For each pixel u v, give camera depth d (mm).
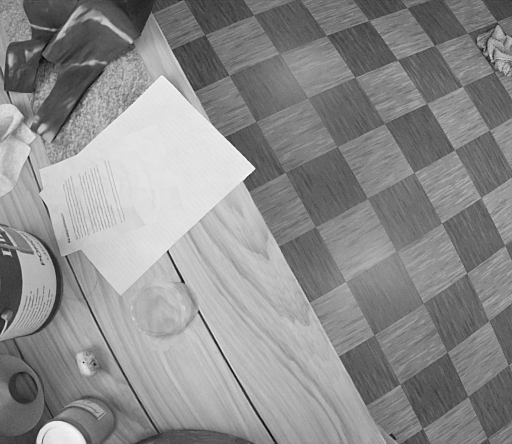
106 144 622
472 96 1665
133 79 643
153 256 603
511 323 1516
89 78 628
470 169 1606
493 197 1595
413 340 1481
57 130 614
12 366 527
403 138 1605
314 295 1485
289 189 1540
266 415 578
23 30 647
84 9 548
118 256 598
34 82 614
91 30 580
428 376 1462
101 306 587
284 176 1546
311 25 1661
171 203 614
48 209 598
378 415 1428
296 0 1679
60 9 593
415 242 1541
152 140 628
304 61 1629
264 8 1661
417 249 1537
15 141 603
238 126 1565
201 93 1578
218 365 586
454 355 1481
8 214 597
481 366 1480
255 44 1628
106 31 580
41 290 510
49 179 606
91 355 556
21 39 644
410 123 1618
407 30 1695
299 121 1585
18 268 452
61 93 618
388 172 1577
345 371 596
